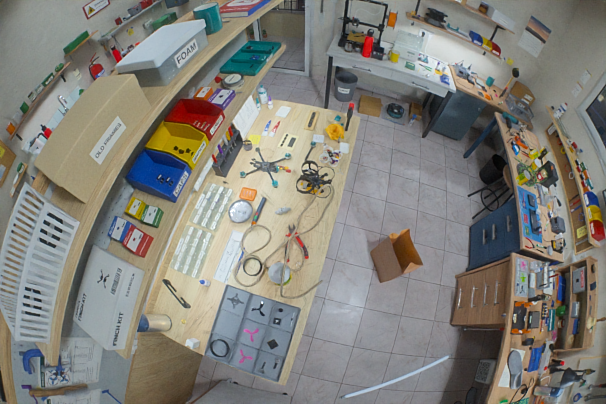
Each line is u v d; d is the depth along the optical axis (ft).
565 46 2.544
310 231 3.145
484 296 3.815
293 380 4.522
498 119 4.957
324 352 4.833
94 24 3.719
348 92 7.688
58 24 2.335
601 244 1.991
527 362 2.361
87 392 1.065
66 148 0.785
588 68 1.875
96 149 0.963
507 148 4.488
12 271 0.604
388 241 4.656
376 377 4.517
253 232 3.129
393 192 6.607
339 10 5.771
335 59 5.918
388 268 4.891
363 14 5.673
